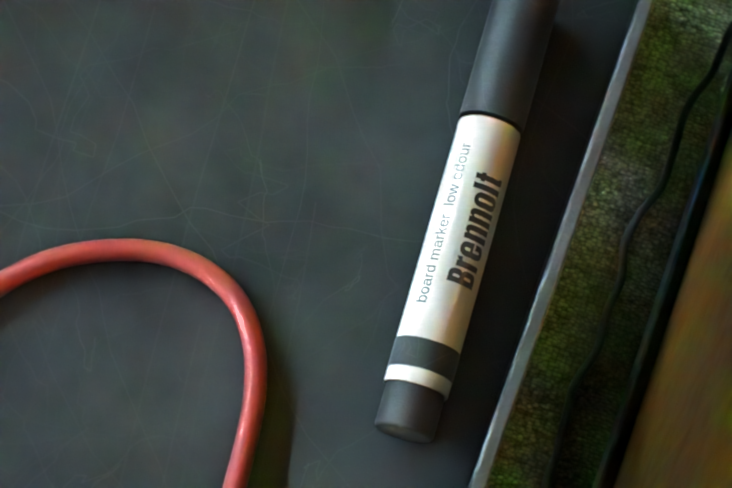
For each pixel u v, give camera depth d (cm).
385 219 57.9
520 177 58.4
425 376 54.9
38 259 56.8
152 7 59.7
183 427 56.0
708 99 151.9
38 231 57.6
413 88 59.1
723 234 119.0
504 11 58.1
